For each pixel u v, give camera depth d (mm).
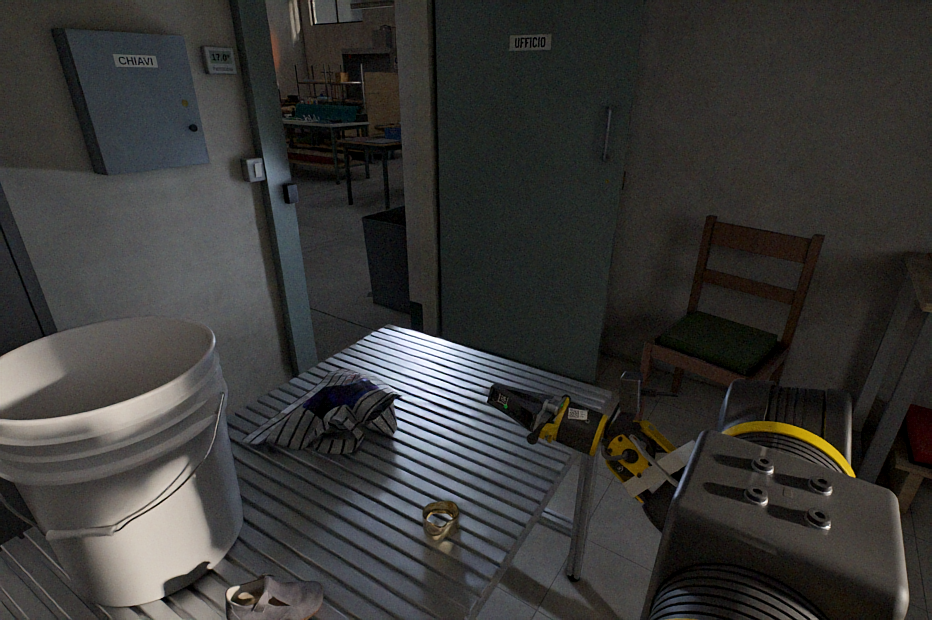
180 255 1701
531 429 636
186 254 1717
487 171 2519
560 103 2210
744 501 284
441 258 2875
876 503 284
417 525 926
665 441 612
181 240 1692
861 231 2086
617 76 2052
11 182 1298
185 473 744
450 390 1330
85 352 843
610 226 2291
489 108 2393
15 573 829
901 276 2065
